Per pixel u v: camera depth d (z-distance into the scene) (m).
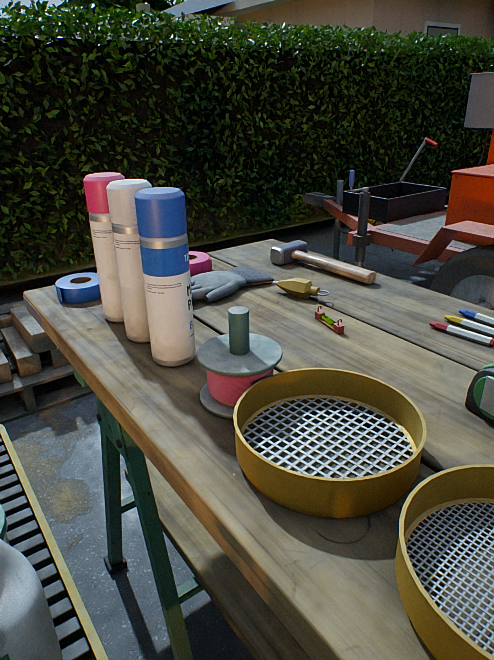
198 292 0.947
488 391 0.579
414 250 2.678
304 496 0.456
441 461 0.534
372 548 0.433
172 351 0.717
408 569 0.360
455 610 0.380
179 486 0.540
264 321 0.875
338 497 0.449
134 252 0.737
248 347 0.621
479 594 0.392
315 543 0.439
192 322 0.726
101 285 0.856
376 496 0.455
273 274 1.106
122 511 1.222
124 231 0.725
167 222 0.639
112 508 1.183
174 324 0.700
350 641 0.360
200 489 0.503
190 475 0.522
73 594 0.805
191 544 1.064
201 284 0.984
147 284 0.683
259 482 0.485
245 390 0.604
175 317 0.696
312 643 0.380
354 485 0.443
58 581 0.829
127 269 0.750
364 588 0.398
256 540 0.443
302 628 0.387
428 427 0.588
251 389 0.581
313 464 0.533
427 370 0.709
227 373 0.582
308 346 0.784
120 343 0.807
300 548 0.435
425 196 3.202
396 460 0.520
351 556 0.426
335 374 0.618
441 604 0.373
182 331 0.710
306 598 0.391
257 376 0.601
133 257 0.740
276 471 0.461
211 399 0.640
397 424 0.576
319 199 3.851
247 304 0.948
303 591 0.397
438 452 0.547
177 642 0.996
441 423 0.595
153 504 0.942
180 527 1.107
